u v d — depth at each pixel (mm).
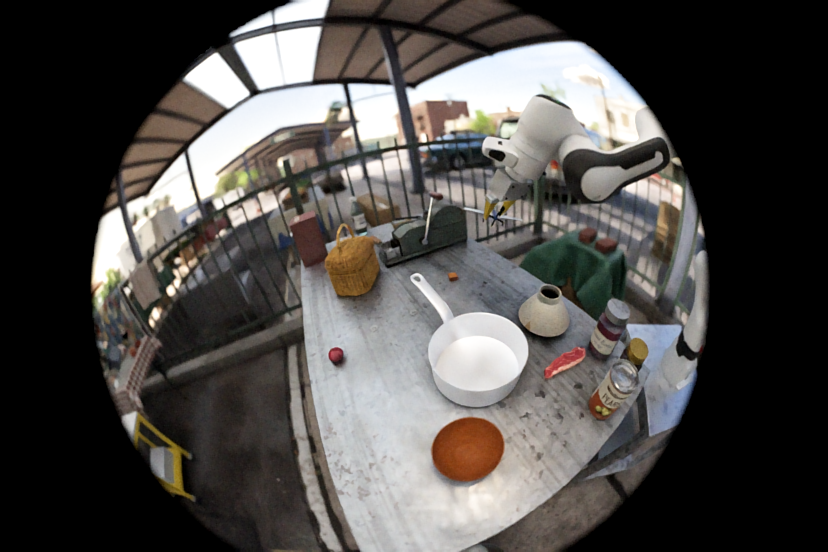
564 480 228
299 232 1011
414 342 595
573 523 381
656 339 418
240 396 1398
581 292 1221
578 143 242
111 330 763
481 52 3491
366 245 812
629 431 497
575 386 378
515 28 1947
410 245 923
